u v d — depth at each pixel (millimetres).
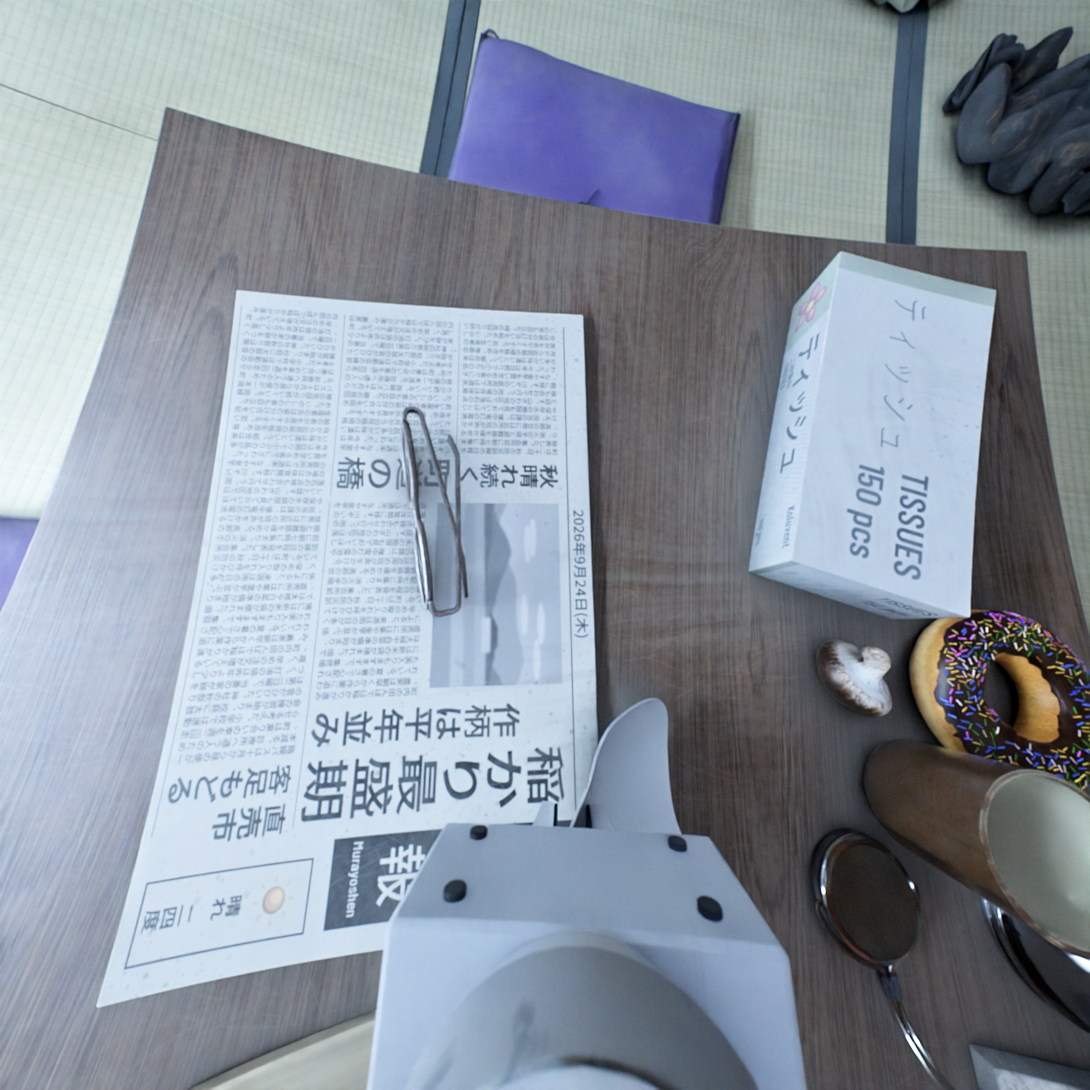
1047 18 927
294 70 768
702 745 285
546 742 271
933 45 903
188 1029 237
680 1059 65
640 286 354
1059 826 238
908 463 284
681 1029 70
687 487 322
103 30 743
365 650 273
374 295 331
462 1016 76
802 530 268
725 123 780
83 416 294
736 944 95
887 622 314
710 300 357
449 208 353
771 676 298
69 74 722
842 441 283
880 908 264
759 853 275
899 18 911
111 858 248
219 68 753
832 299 305
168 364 306
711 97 844
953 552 273
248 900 243
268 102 751
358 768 259
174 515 285
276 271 327
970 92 844
